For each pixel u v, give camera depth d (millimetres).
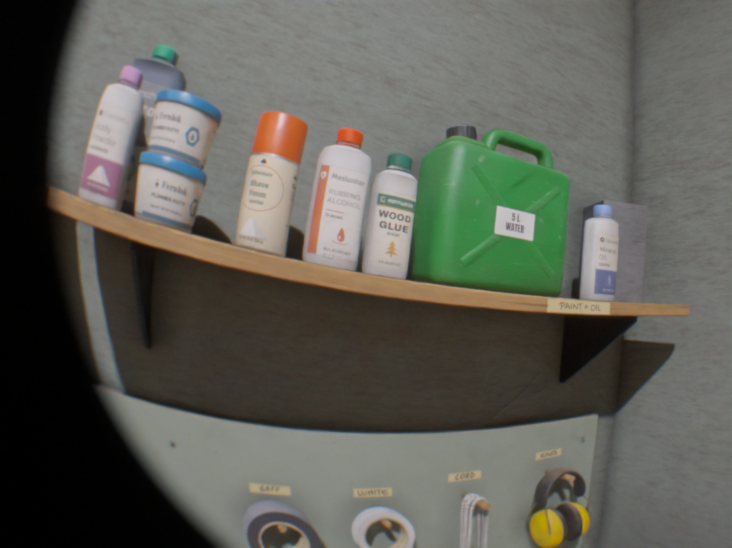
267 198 435
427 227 646
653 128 1120
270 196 438
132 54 430
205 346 466
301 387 554
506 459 745
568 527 722
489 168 679
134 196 373
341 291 634
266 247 425
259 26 589
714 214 935
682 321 924
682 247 976
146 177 323
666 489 805
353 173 530
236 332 506
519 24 963
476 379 762
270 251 429
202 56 520
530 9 992
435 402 699
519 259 687
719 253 902
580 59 1077
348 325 630
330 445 543
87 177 286
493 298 558
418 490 616
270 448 476
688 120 1044
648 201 1079
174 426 379
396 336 680
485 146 711
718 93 995
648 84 1165
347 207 518
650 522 795
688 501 754
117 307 374
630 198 1121
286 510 420
